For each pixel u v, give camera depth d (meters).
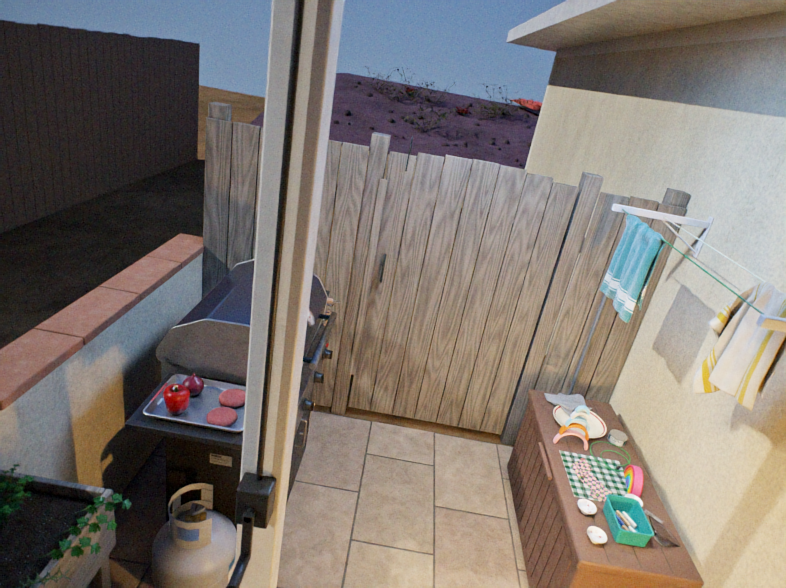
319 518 2.522
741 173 2.261
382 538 2.480
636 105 3.539
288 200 0.864
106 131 6.154
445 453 3.112
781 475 1.744
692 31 2.940
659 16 2.848
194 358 1.878
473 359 3.085
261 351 0.983
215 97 17.110
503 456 3.180
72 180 5.705
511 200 2.697
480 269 2.858
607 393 3.094
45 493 1.553
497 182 2.665
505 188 2.675
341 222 2.777
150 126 7.127
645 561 1.927
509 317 2.962
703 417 2.211
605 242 2.731
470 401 3.203
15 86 4.676
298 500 2.599
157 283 2.393
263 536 1.177
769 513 1.764
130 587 2.058
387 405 3.253
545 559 2.239
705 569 2.025
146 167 7.225
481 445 3.239
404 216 2.766
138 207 6.135
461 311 2.965
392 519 2.594
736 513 1.917
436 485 2.859
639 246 2.139
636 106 3.536
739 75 2.409
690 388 2.341
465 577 2.365
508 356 3.062
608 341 2.958
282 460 1.086
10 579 1.308
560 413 2.708
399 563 2.372
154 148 7.346
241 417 1.750
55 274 4.300
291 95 0.777
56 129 5.306
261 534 1.175
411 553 2.432
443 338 3.041
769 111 2.151
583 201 2.672
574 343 2.976
